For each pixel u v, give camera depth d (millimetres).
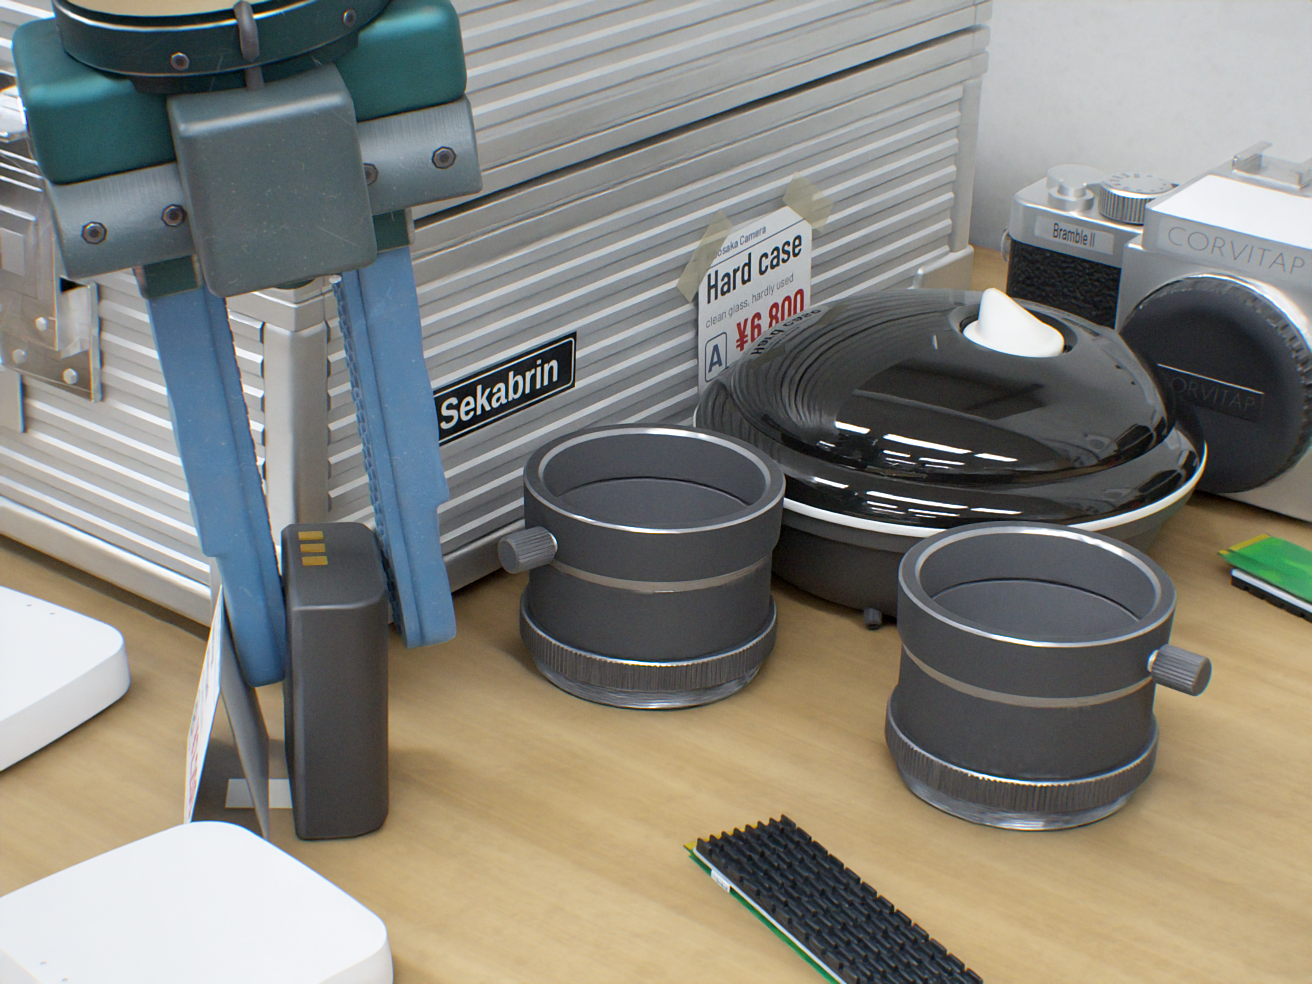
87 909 544
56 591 694
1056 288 789
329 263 523
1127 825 616
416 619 605
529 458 663
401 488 588
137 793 610
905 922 569
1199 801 626
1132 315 755
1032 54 925
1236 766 641
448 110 539
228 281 519
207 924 542
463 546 691
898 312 712
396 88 533
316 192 515
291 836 597
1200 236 744
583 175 684
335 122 510
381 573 588
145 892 551
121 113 519
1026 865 599
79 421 675
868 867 596
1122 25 900
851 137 777
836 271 791
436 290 653
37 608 657
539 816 609
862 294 737
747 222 749
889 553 678
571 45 667
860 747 642
